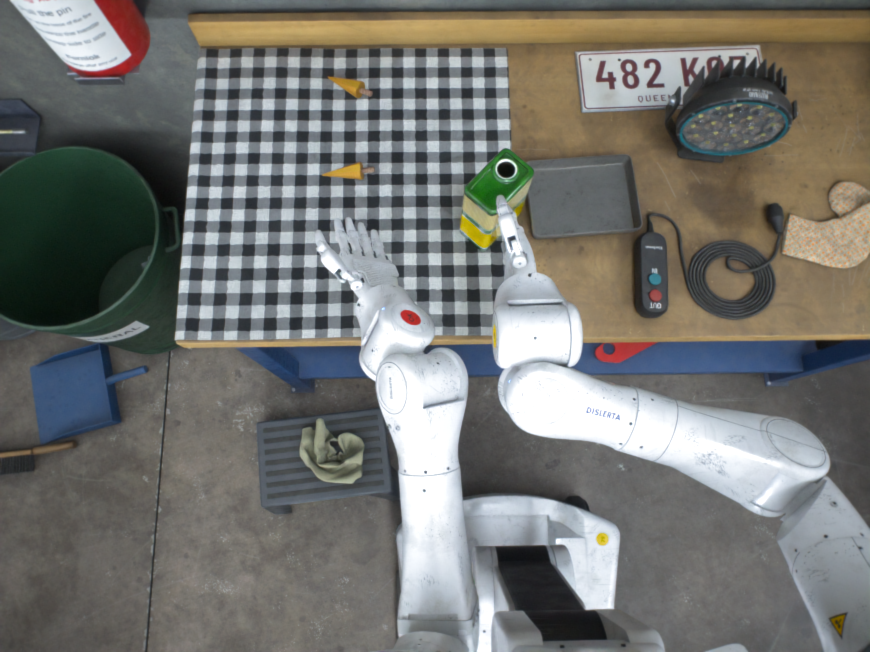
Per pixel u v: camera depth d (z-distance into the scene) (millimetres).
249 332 1143
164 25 1264
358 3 1214
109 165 1657
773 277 1170
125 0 1068
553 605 1050
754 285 1169
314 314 1152
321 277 1168
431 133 1237
